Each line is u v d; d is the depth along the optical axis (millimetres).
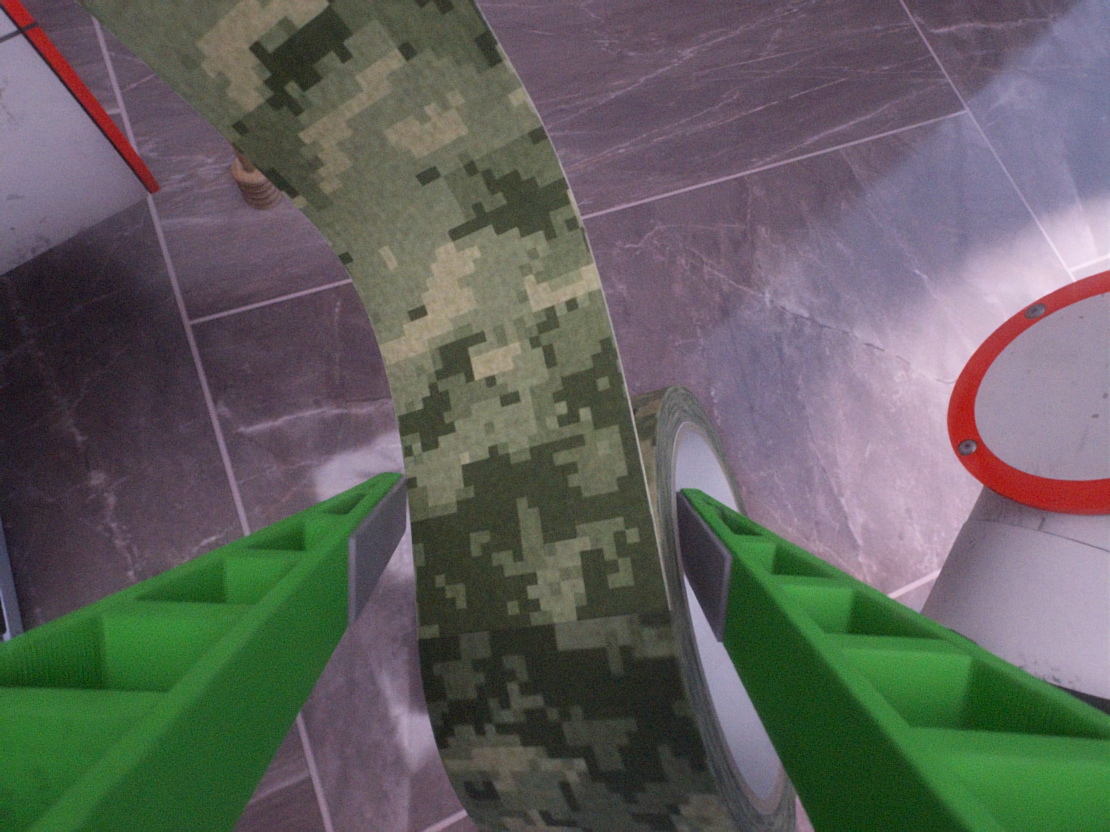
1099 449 161
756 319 390
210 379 326
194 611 61
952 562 191
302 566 73
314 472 321
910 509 370
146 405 317
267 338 337
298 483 318
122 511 302
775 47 456
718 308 388
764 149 428
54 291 326
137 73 368
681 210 403
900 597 354
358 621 305
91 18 373
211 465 314
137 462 309
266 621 60
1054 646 155
